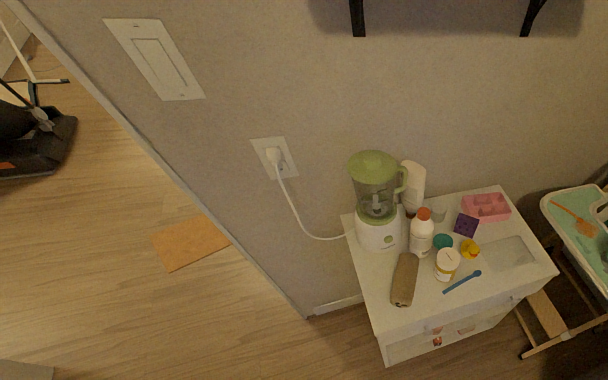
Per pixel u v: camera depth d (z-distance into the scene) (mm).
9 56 2086
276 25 446
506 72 668
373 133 672
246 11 420
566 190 971
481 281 768
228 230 750
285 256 937
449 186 949
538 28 607
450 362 1370
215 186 636
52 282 1312
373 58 537
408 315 687
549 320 1239
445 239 819
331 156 682
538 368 1414
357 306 1456
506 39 601
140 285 1361
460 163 874
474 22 550
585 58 718
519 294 873
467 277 756
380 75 567
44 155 1582
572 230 877
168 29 406
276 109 549
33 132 1707
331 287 1235
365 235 700
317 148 651
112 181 1657
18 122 1510
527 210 1315
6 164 1499
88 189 1606
